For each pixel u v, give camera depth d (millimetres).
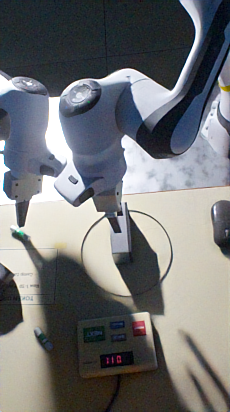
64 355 1002
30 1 2639
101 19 2503
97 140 757
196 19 724
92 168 805
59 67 2389
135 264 1073
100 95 729
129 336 974
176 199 1133
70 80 2340
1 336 1038
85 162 801
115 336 974
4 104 935
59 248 1114
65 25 2518
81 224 1136
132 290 1047
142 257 1078
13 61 2448
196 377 949
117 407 943
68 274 1083
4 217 1172
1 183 1397
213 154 1348
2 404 974
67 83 2334
